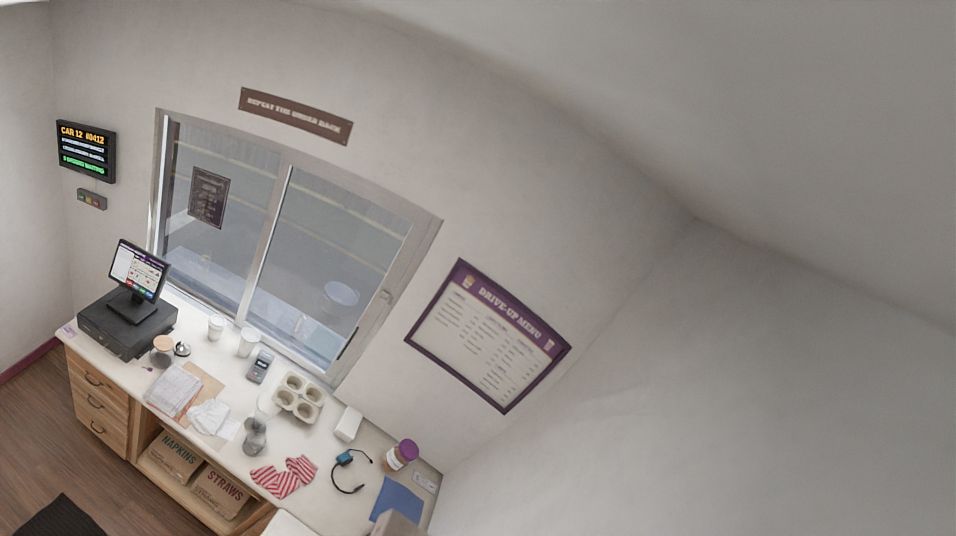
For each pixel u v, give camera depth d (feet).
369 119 2.763
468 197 2.437
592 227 1.454
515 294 2.467
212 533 6.700
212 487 6.323
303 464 4.363
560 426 2.005
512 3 0.392
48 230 7.391
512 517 2.146
